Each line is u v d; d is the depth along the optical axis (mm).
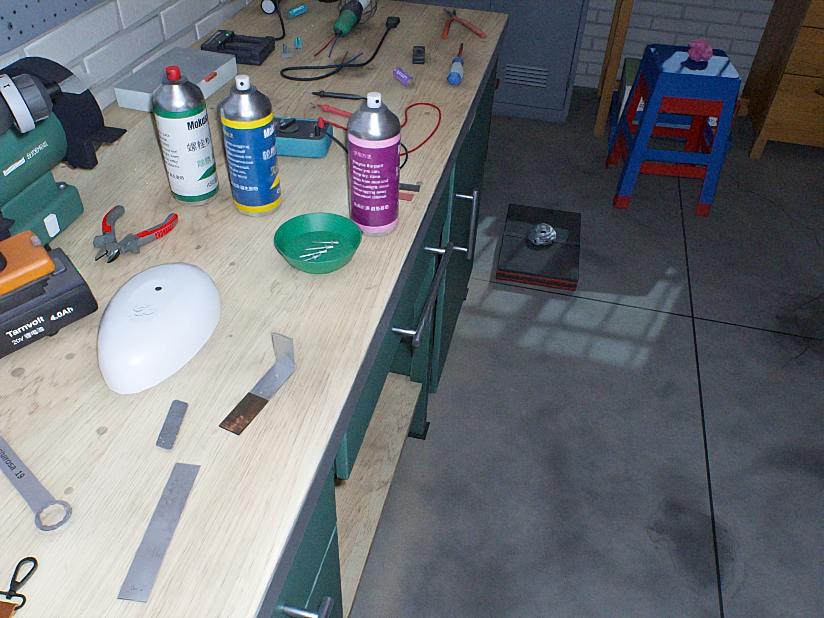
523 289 2213
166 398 694
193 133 896
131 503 601
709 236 2478
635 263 2339
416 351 1557
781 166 2897
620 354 1999
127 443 650
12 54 994
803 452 1747
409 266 917
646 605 1430
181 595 540
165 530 580
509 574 1473
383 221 905
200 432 663
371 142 827
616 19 3128
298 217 891
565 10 2817
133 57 1269
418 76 1333
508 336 2042
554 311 2135
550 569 1485
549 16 2846
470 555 1504
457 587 1448
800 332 2098
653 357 1994
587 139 3024
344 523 1333
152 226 922
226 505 603
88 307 758
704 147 2639
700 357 2000
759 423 1816
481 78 1340
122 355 685
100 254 855
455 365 1944
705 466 1705
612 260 2348
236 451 647
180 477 621
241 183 913
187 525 587
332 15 1588
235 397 698
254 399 694
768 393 1900
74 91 868
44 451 640
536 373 1930
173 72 861
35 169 834
